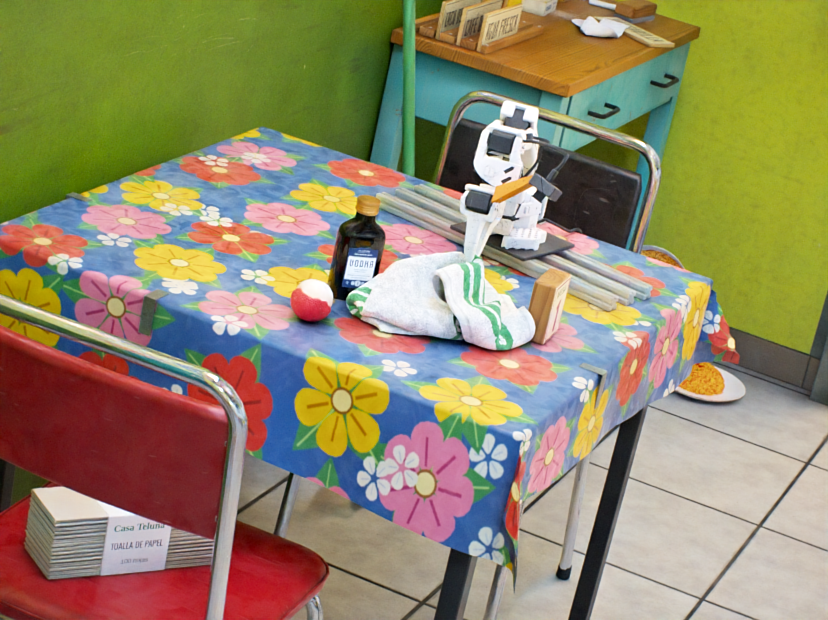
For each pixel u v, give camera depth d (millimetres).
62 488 2578
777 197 4882
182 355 2661
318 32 3753
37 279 2726
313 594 2686
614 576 3863
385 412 2557
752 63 4826
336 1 3779
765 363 4988
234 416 2265
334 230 3040
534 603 3704
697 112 4913
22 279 2736
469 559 2609
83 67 3042
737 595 3887
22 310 2329
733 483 4366
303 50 3721
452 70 4044
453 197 3298
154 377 2686
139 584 2568
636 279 3047
